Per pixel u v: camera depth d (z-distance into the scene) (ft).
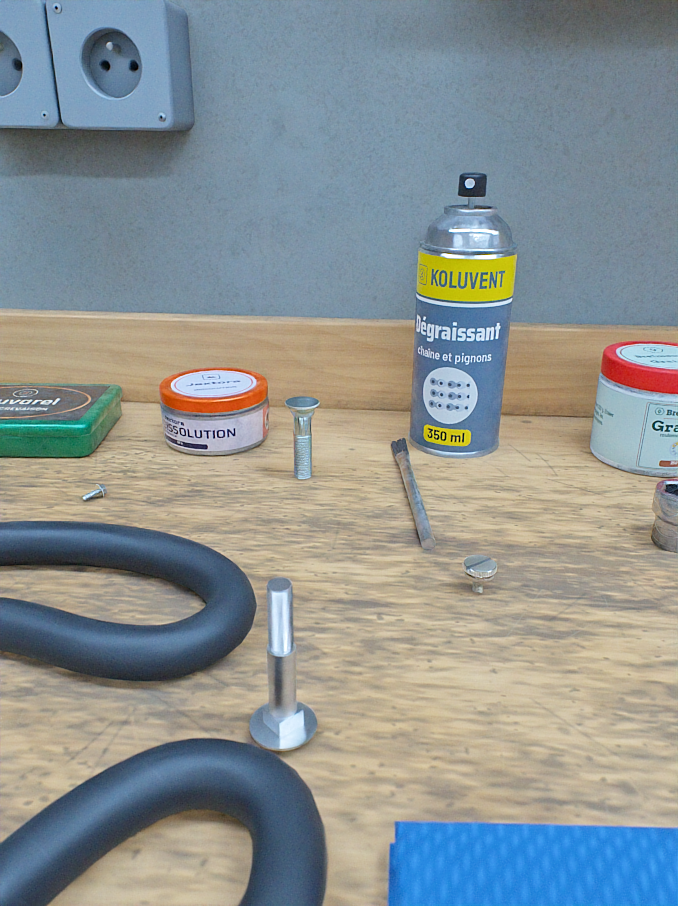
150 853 0.761
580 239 1.800
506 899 0.687
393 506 1.455
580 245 1.805
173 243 1.877
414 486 1.481
